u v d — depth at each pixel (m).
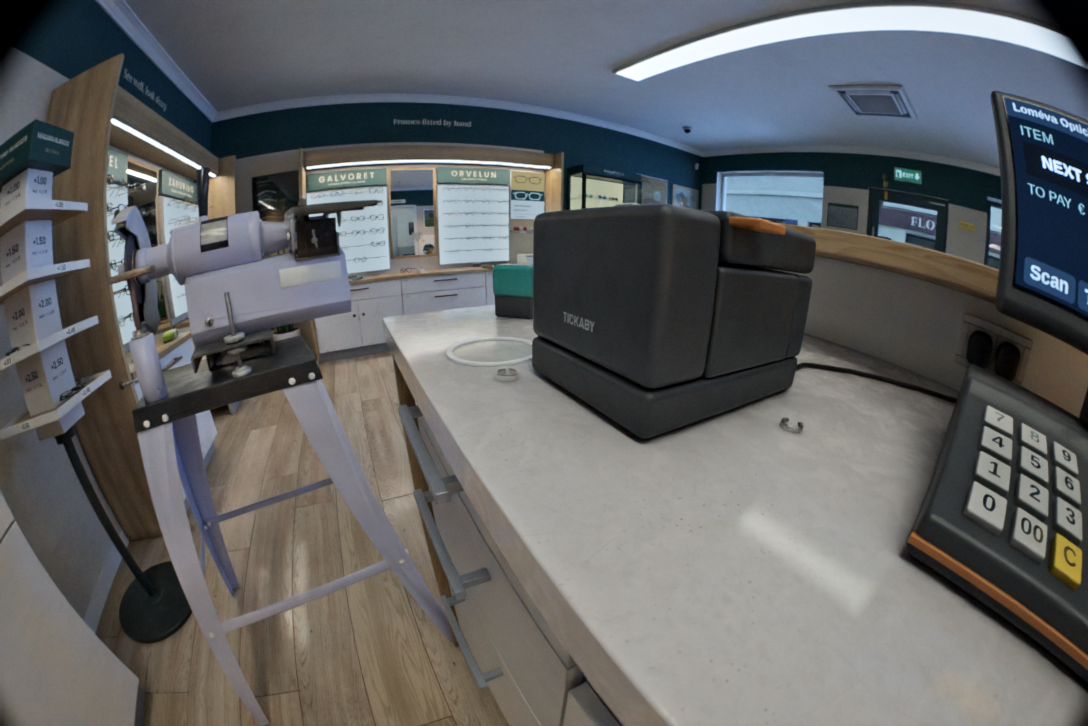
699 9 1.385
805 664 0.085
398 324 0.522
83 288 0.654
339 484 0.710
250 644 0.795
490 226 3.925
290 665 0.773
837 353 0.440
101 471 0.862
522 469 0.196
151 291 0.498
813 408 0.268
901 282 0.375
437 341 0.431
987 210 1.767
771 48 1.605
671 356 0.199
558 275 0.260
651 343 0.194
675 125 3.863
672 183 4.915
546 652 0.273
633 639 0.105
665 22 1.625
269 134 2.481
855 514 0.148
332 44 1.668
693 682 0.088
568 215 0.235
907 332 0.383
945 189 2.104
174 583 0.873
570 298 0.252
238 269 0.546
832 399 0.286
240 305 0.556
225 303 0.535
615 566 0.135
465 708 0.753
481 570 0.390
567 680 0.250
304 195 2.768
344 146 2.915
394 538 0.805
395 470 1.750
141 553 0.961
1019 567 0.059
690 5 1.364
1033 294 0.097
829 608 0.103
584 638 0.115
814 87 1.946
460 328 0.490
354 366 3.195
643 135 4.363
